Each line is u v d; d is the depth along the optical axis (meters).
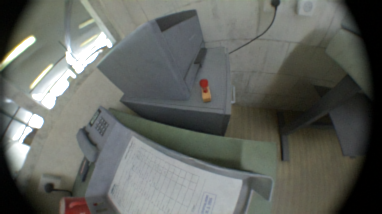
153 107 0.355
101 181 0.142
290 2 0.130
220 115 0.238
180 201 0.110
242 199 0.086
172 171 0.149
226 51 0.418
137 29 0.121
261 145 0.128
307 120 0.299
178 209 0.101
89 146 0.194
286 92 0.531
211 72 0.340
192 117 0.314
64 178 0.147
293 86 0.455
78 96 0.265
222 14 0.326
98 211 0.104
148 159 0.178
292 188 0.293
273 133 0.632
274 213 0.247
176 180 0.136
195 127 0.416
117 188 0.145
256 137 0.687
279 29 0.254
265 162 0.108
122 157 0.202
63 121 0.200
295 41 0.245
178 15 0.184
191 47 0.277
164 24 0.145
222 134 0.400
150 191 0.131
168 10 0.371
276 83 0.521
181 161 0.159
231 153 0.142
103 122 0.268
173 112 0.330
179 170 0.147
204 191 0.112
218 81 0.299
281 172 0.417
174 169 0.151
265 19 0.255
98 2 0.222
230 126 0.848
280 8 0.168
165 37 0.153
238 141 0.150
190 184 0.126
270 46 0.351
